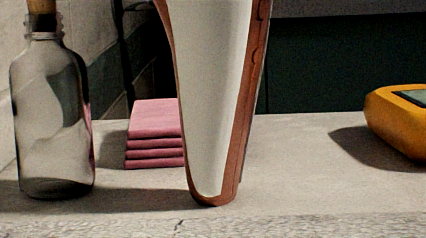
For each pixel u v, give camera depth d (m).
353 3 1.110
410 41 1.139
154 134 0.461
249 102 0.382
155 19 1.269
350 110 1.164
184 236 0.339
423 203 0.381
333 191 0.405
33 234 0.350
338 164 0.453
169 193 0.414
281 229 0.342
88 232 0.349
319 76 1.157
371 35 1.141
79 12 0.735
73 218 0.383
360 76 1.154
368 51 1.146
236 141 0.383
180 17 0.365
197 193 0.389
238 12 0.356
